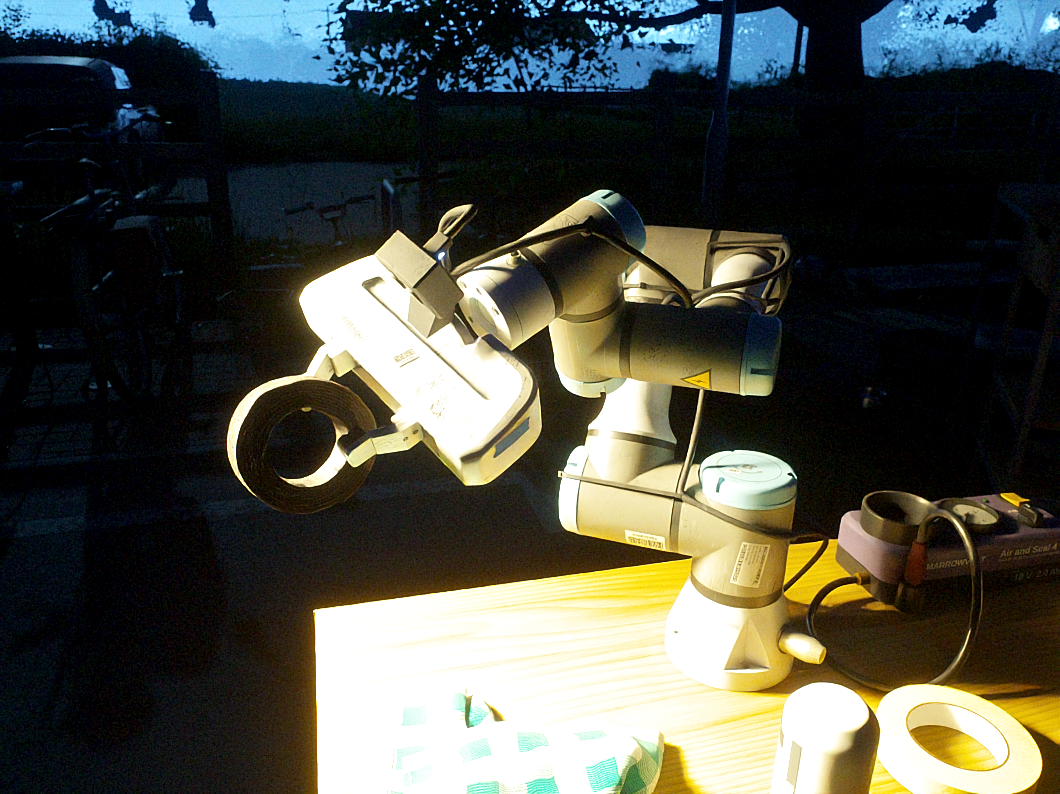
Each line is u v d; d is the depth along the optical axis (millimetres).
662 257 817
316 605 2192
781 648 789
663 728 743
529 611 905
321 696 777
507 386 524
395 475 2916
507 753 671
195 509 2671
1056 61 19503
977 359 3344
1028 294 4577
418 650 841
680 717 756
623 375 661
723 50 5436
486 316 598
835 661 818
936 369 3566
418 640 856
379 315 569
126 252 3202
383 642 853
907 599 883
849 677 804
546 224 600
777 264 732
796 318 4916
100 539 2495
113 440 3179
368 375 576
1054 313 2064
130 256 3211
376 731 736
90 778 1645
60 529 2546
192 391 3683
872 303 5269
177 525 2577
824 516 2664
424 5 7589
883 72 25183
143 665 1962
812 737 577
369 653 836
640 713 760
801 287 5666
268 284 4628
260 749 1720
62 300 4767
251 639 2057
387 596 2233
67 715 1805
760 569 762
